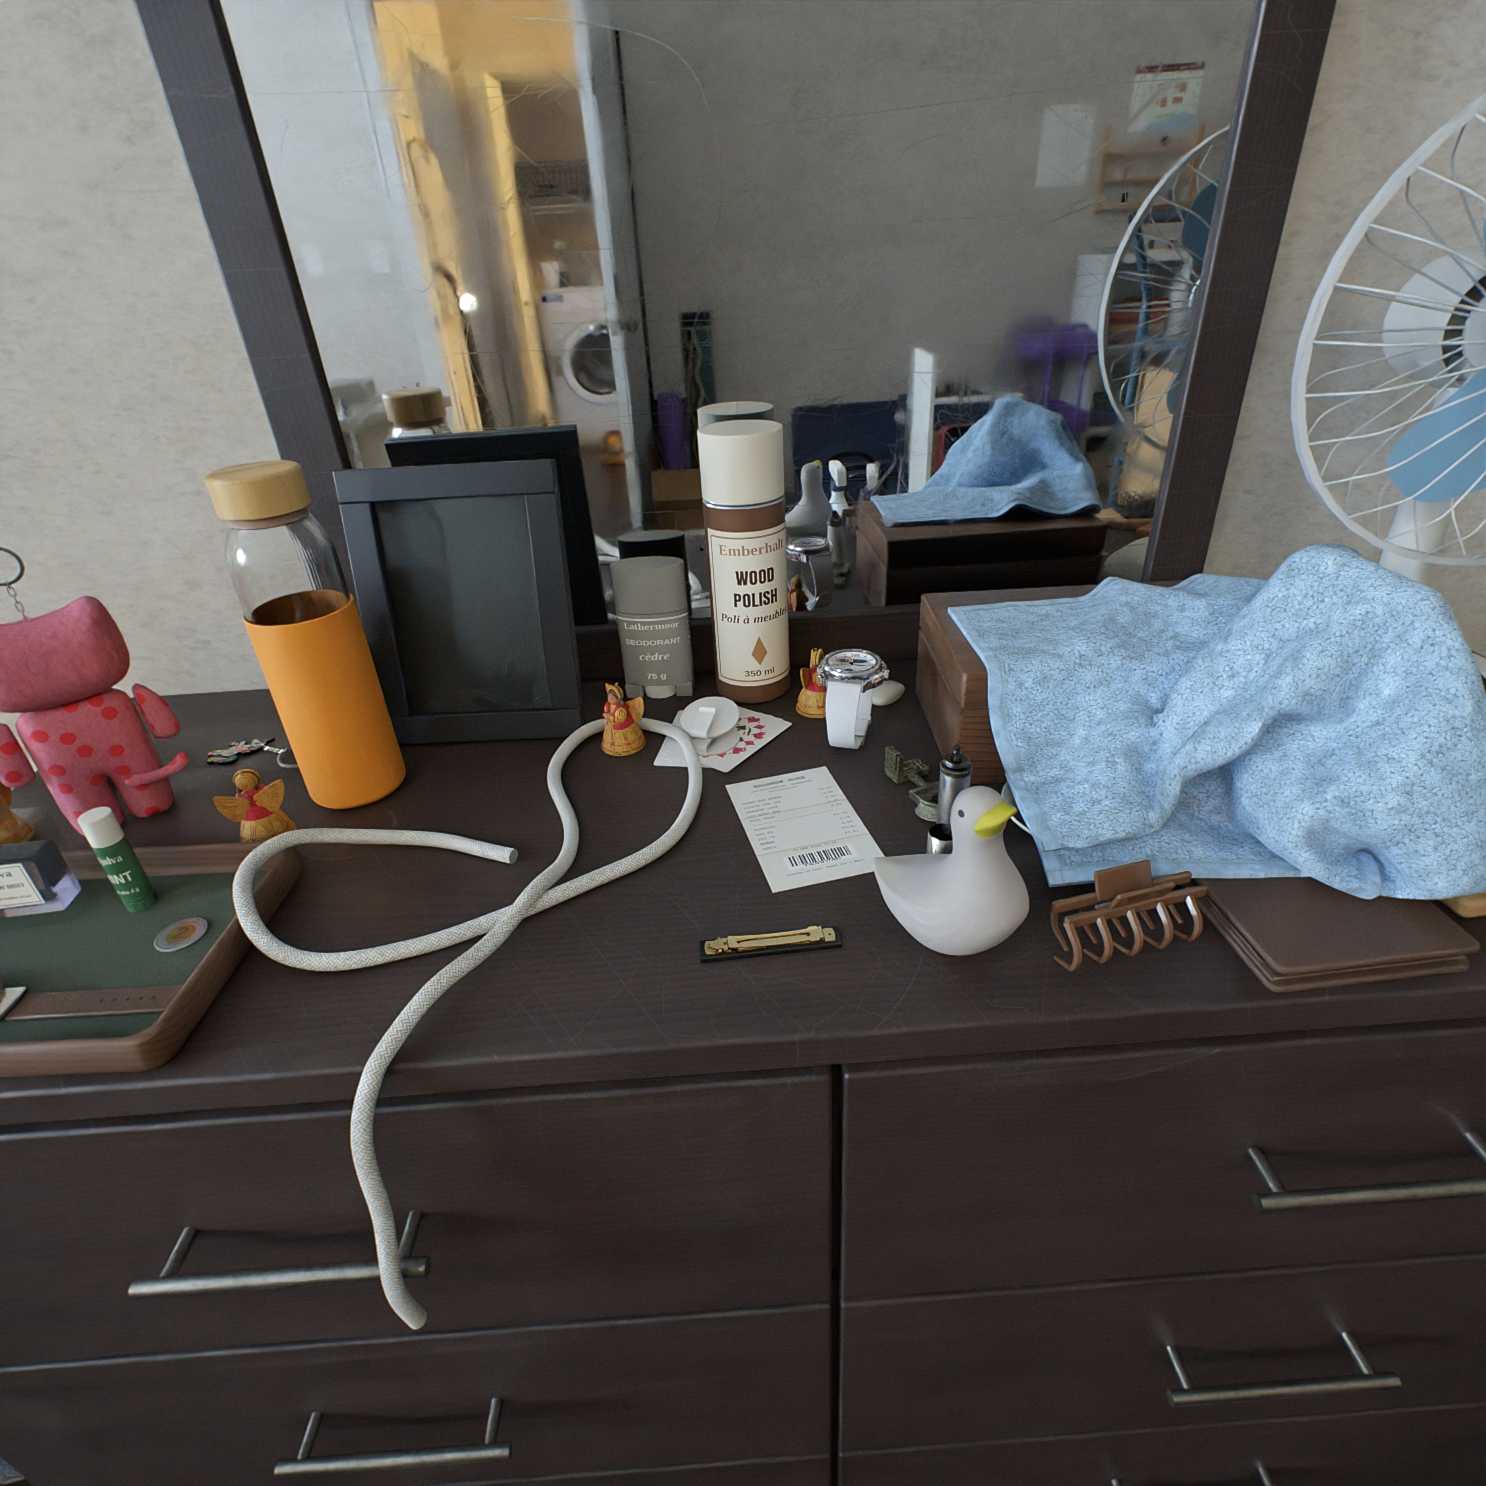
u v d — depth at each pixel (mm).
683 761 653
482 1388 592
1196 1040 448
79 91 594
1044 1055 444
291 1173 459
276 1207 474
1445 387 568
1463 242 682
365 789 611
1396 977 432
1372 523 799
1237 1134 481
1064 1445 685
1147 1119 470
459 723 687
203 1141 442
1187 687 515
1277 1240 541
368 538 641
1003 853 431
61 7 571
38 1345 536
